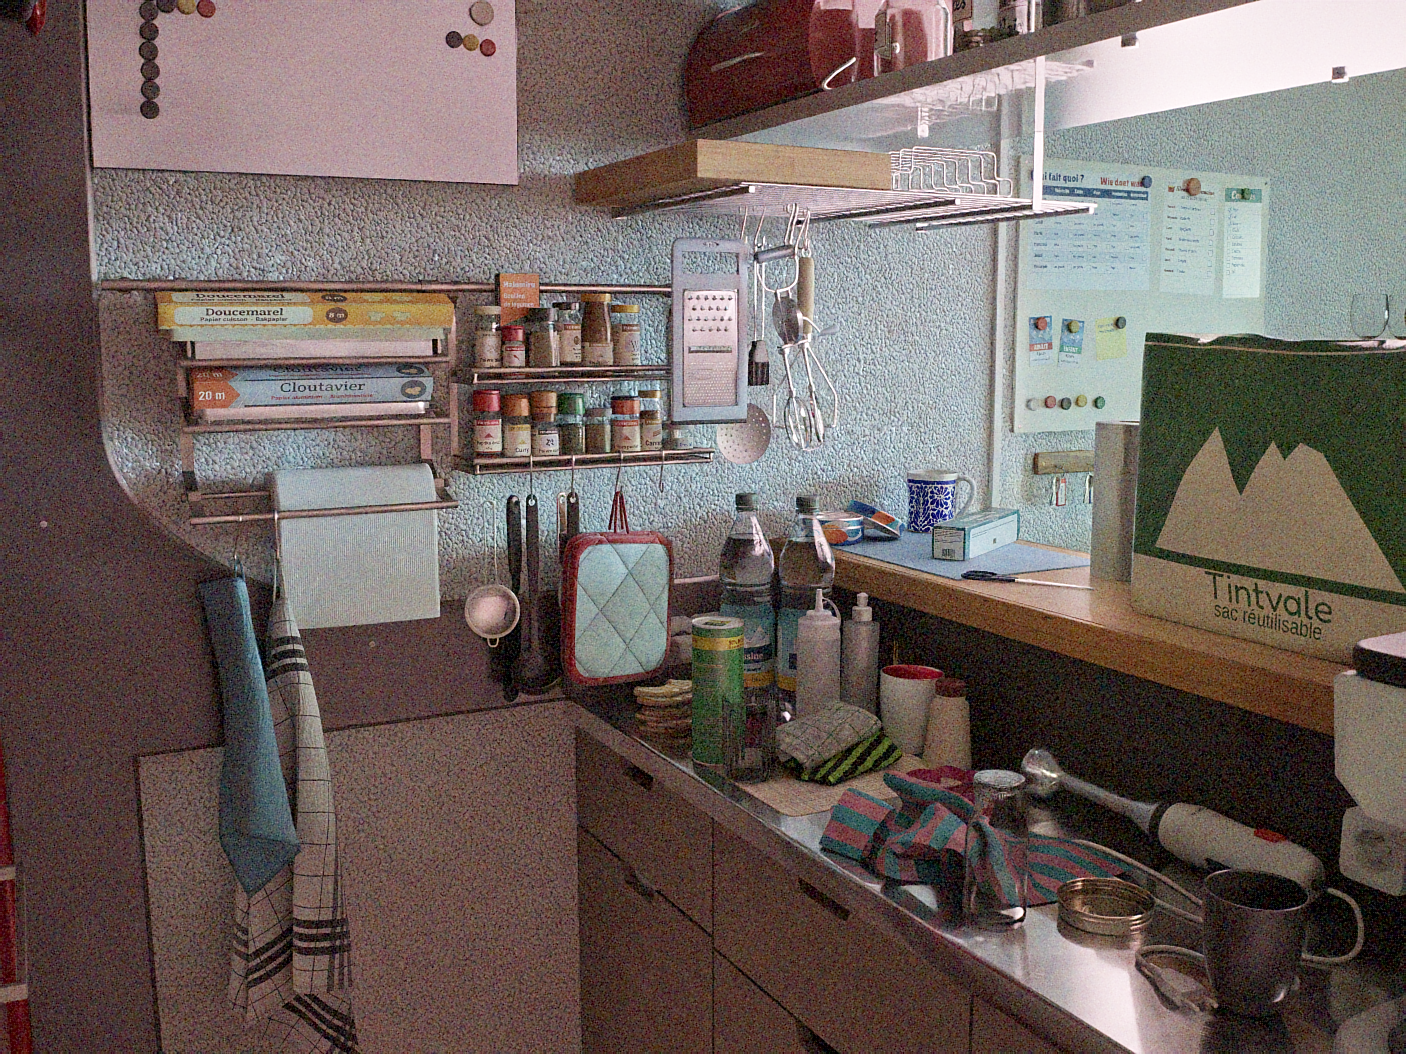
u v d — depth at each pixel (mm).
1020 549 1998
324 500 1690
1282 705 1266
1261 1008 1022
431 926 1945
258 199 1705
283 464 1763
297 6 1687
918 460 2253
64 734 1667
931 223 2159
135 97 1612
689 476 2052
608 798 1910
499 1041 2020
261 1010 1682
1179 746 1406
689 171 1567
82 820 1690
